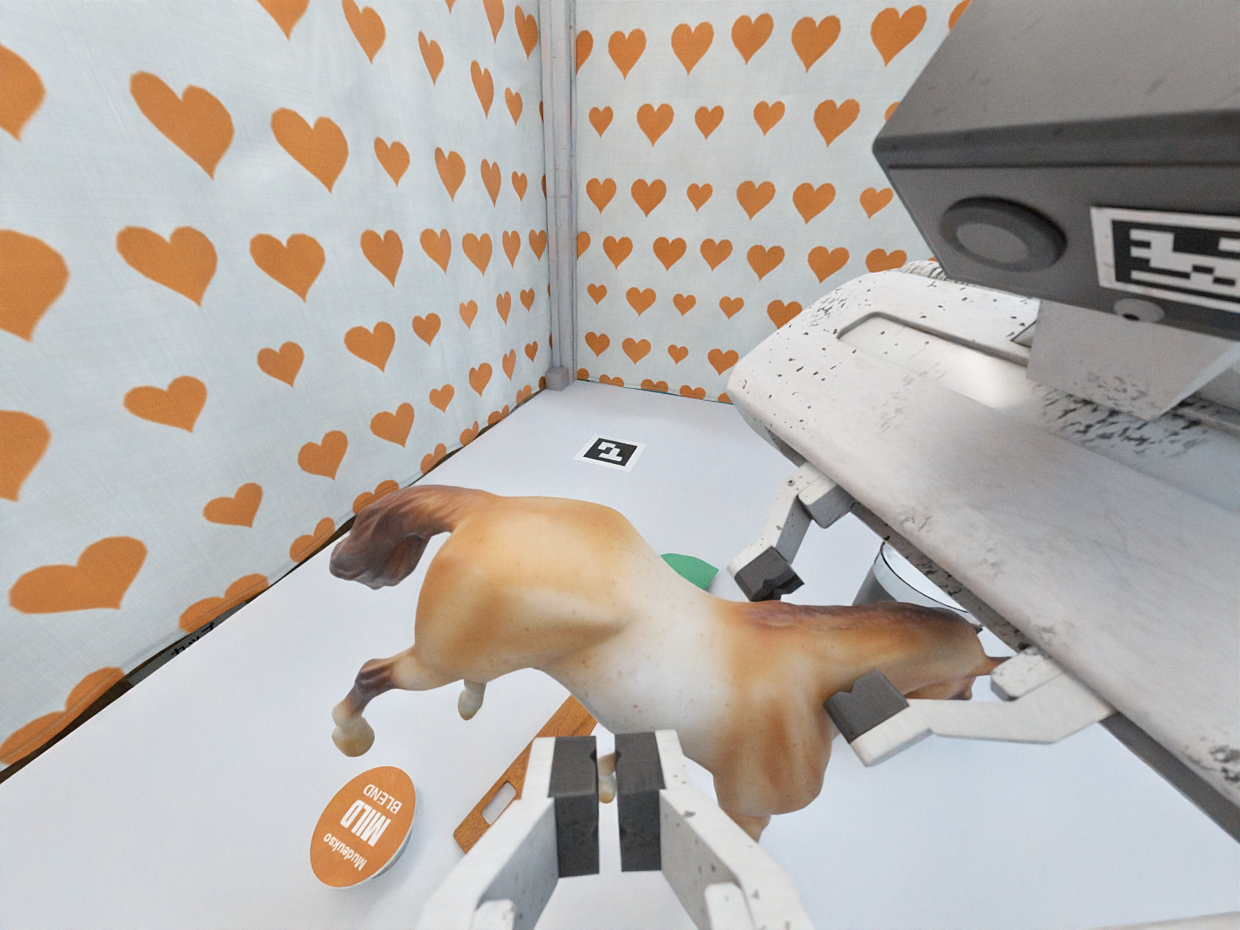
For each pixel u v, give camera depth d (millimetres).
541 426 646
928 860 212
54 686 242
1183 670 64
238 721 256
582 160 646
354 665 292
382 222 386
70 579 243
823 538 437
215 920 183
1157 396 72
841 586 378
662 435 637
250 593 338
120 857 199
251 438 314
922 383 115
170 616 293
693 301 697
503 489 491
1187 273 52
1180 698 63
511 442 595
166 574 285
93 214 215
